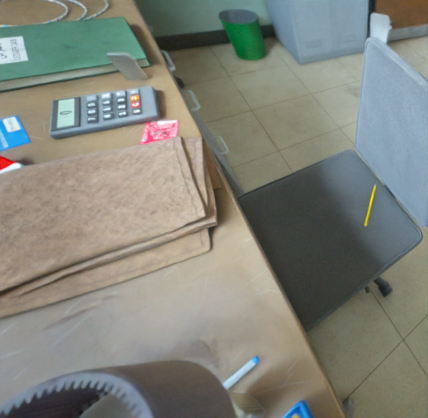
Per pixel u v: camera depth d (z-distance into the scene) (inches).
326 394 12.33
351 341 37.56
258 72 69.22
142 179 15.44
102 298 12.71
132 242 13.60
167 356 11.96
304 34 69.08
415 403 34.89
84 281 12.73
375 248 28.61
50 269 12.12
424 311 42.10
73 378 8.18
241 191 42.56
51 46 20.59
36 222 12.98
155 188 15.27
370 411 33.46
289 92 67.05
